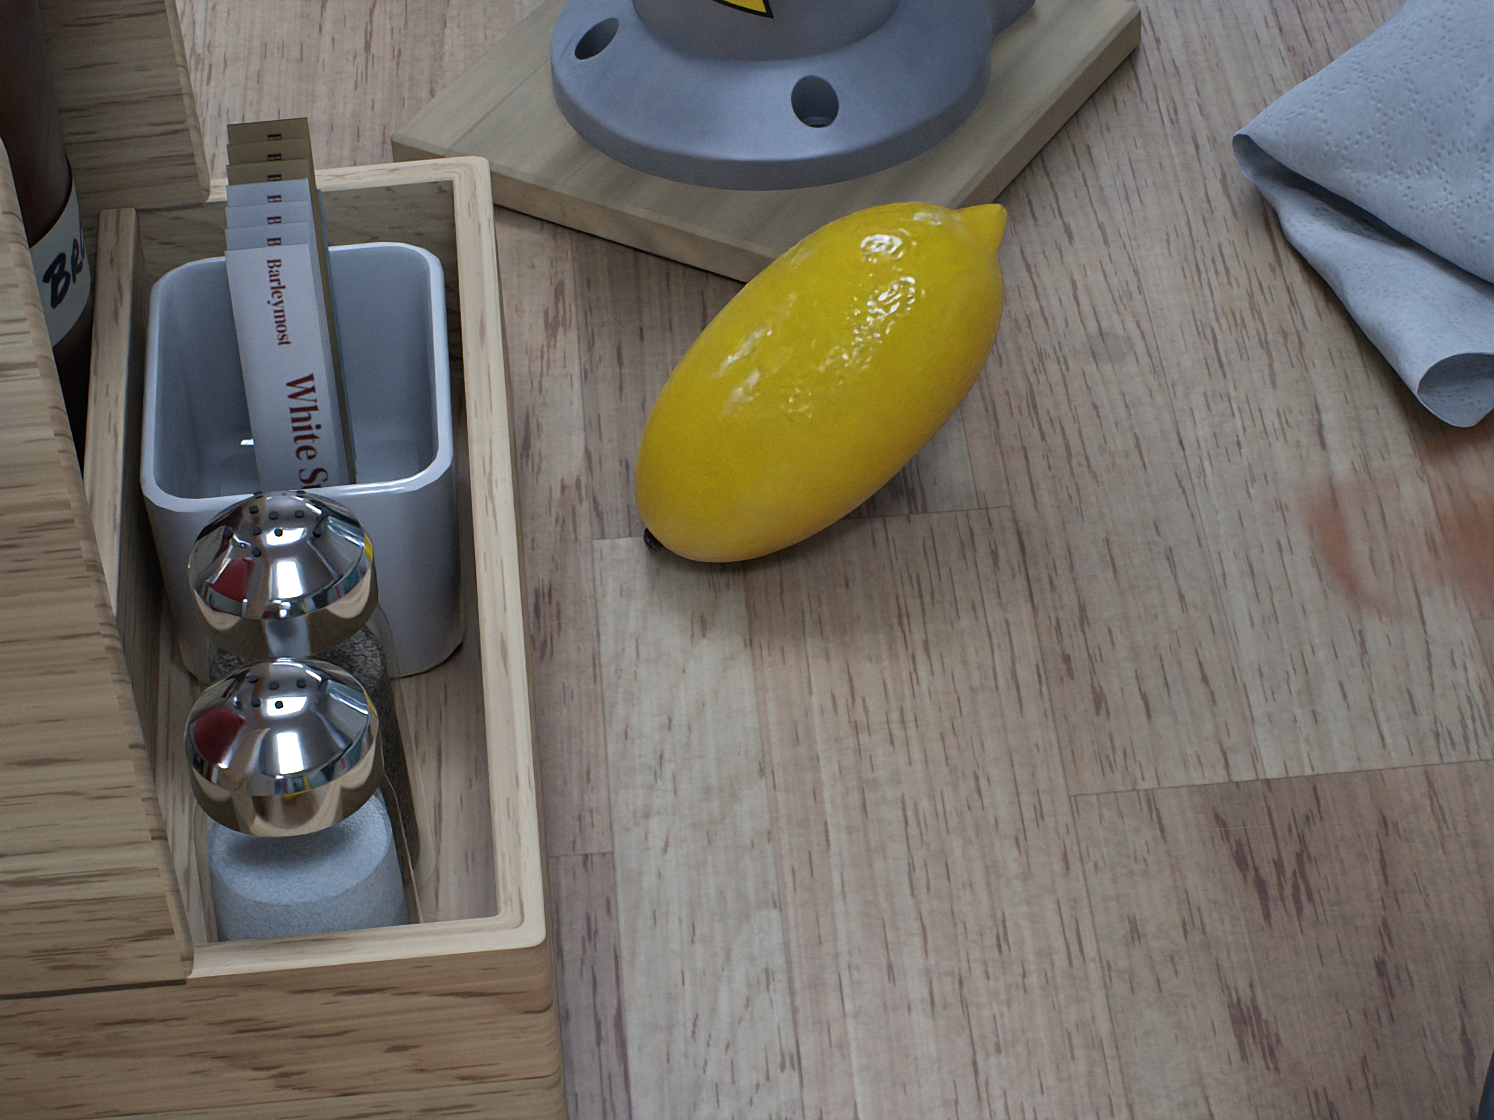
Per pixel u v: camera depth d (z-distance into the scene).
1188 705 0.806
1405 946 0.752
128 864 0.658
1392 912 0.759
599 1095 0.732
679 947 0.760
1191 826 0.779
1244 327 0.902
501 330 0.817
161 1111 0.697
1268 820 0.780
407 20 1.015
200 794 0.682
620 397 0.891
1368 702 0.804
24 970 0.672
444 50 1.004
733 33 0.926
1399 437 0.869
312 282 0.760
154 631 0.813
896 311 0.807
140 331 0.838
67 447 0.603
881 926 0.762
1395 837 0.774
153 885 0.662
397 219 0.860
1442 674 0.810
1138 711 0.805
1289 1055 0.732
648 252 0.933
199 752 0.677
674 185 0.931
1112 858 0.773
